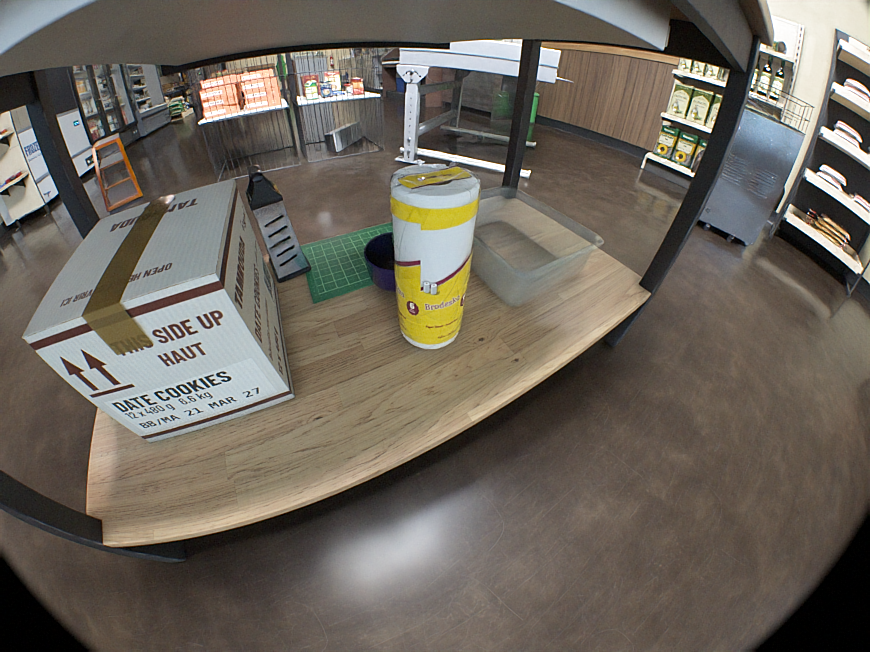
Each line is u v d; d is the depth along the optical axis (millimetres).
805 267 956
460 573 326
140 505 211
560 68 2740
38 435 330
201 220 297
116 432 279
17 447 264
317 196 1433
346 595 290
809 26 590
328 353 439
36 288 773
